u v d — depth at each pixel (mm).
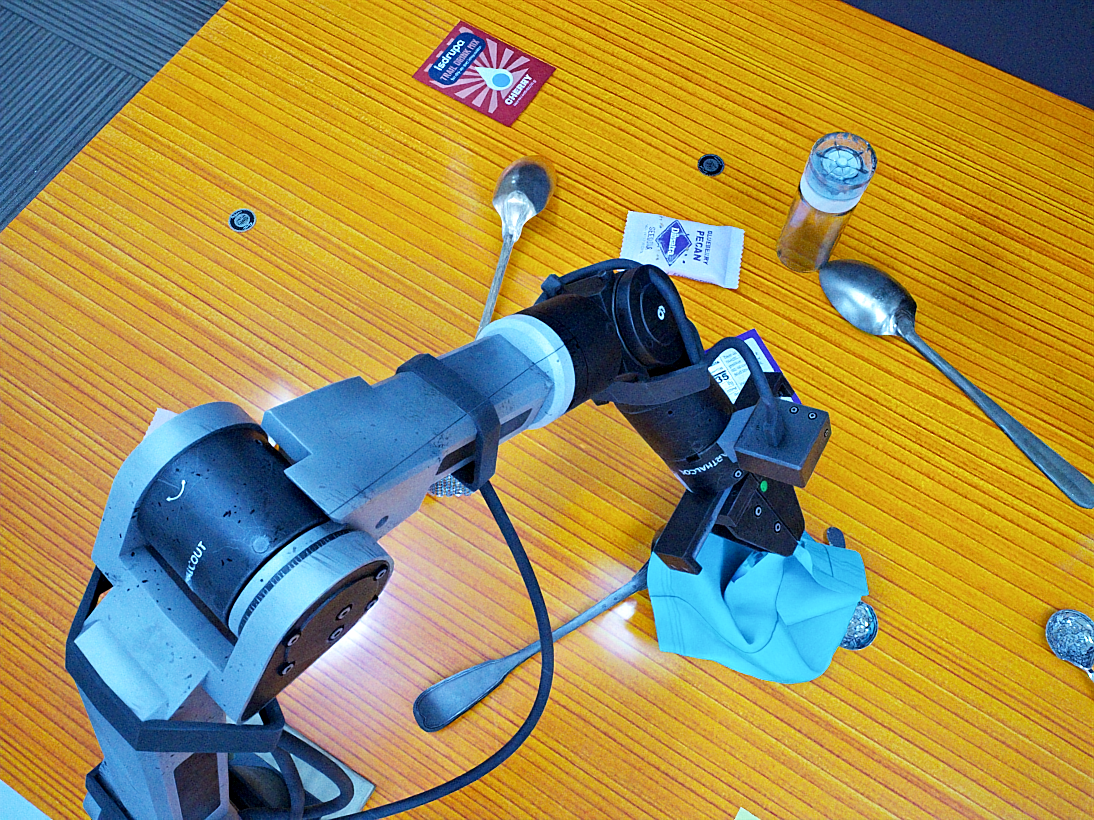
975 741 677
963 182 860
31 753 678
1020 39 871
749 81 906
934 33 915
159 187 864
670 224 824
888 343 798
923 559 727
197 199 859
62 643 708
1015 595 716
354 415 367
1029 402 777
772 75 908
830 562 685
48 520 744
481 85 901
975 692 690
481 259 832
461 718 685
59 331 808
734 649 668
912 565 726
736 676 695
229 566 323
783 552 627
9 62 1909
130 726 337
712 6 942
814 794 664
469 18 938
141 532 347
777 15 937
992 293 816
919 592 718
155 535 338
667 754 675
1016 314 808
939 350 795
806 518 740
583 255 833
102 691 338
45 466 761
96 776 511
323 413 361
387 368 792
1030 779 667
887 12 925
